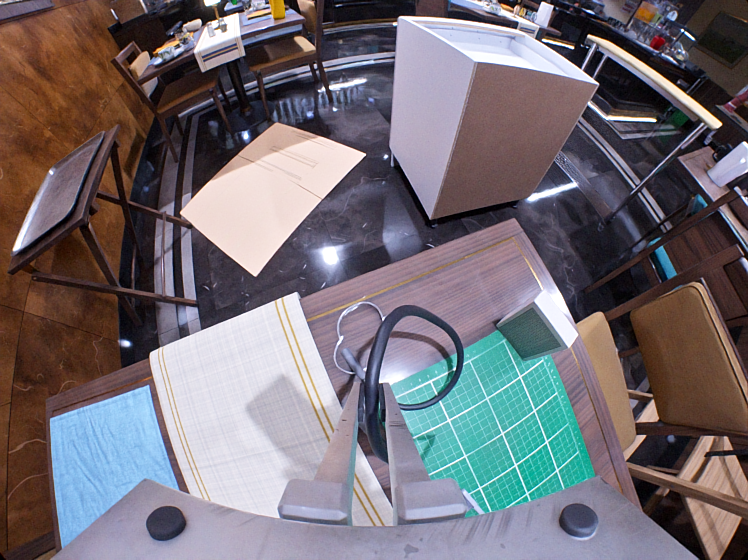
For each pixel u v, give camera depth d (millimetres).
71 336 595
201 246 1199
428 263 336
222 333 292
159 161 1506
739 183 483
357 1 2347
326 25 2608
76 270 702
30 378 382
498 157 865
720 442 357
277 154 1430
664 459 685
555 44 3293
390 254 1186
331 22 2559
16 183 432
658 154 1862
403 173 1376
